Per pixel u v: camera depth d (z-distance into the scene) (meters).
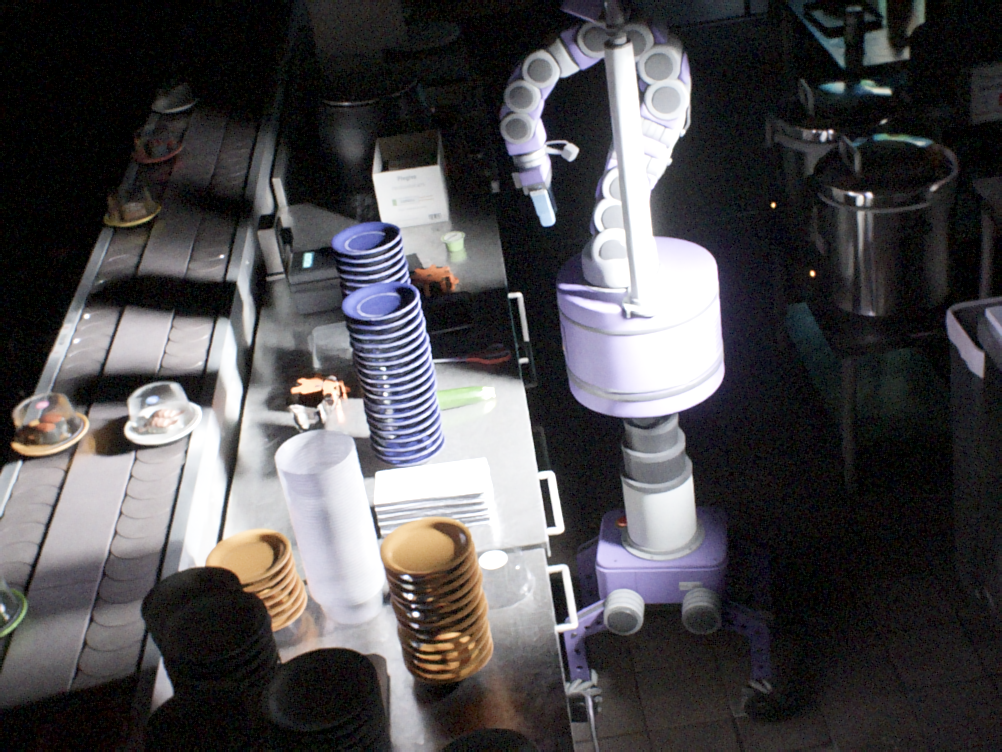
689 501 3.310
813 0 5.065
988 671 3.447
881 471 4.188
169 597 2.142
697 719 3.437
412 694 2.346
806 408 4.520
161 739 1.825
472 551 2.282
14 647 2.327
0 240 6.594
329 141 4.229
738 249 5.523
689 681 3.551
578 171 6.384
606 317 2.940
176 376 3.047
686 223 5.777
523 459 2.890
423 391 2.913
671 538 3.320
